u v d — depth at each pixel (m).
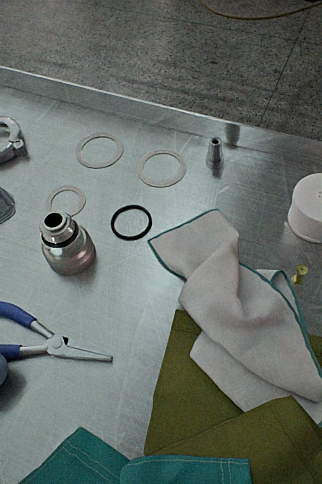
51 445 0.382
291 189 0.508
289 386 0.380
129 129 0.581
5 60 1.984
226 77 1.807
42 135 0.587
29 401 0.403
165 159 0.548
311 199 0.445
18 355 0.417
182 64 1.874
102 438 0.381
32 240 0.498
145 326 0.432
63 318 0.444
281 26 1.958
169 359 0.410
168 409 0.386
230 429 0.368
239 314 0.395
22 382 0.413
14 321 0.446
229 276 0.418
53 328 0.439
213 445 0.364
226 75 1.814
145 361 0.414
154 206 0.510
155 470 0.348
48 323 0.442
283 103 1.700
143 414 0.389
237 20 2.008
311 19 1.968
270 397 0.381
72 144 0.574
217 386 0.390
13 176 0.552
